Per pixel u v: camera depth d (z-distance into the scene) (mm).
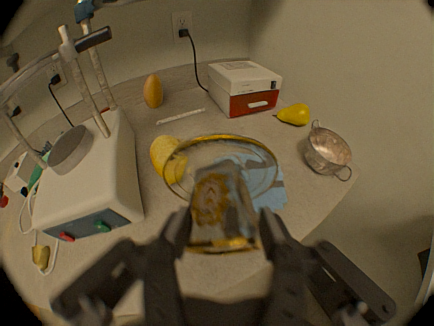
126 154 225
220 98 397
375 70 172
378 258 214
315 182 264
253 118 402
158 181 262
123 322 370
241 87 324
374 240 242
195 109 428
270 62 461
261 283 692
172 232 71
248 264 171
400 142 165
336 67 261
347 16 160
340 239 382
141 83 419
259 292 648
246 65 396
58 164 123
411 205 139
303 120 345
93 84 332
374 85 190
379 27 111
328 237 442
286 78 430
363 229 287
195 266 168
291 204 236
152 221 209
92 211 125
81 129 175
